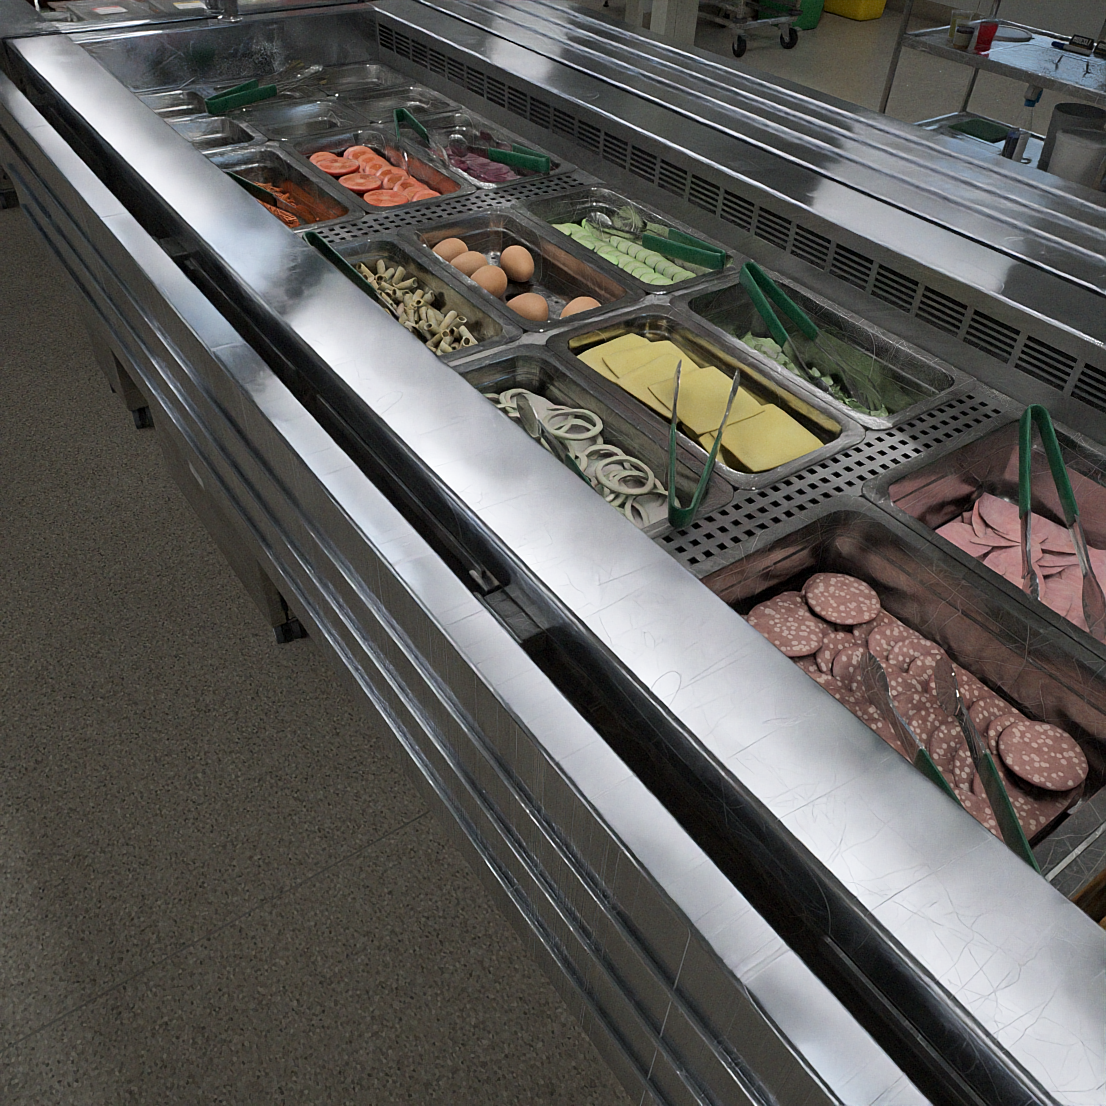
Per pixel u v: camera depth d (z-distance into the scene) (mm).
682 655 563
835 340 1110
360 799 1465
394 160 1479
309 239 1155
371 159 1464
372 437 759
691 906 483
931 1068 441
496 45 1581
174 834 1408
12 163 1516
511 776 611
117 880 1349
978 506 949
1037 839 685
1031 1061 398
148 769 1491
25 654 1658
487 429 732
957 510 960
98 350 2167
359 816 1443
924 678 758
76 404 2246
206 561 1855
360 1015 1224
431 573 661
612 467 912
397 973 1266
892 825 481
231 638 1706
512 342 1019
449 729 686
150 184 1073
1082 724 708
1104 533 918
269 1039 1197
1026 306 930
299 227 1213
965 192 1157
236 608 1763
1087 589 834
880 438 958
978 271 986
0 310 2570
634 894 515
